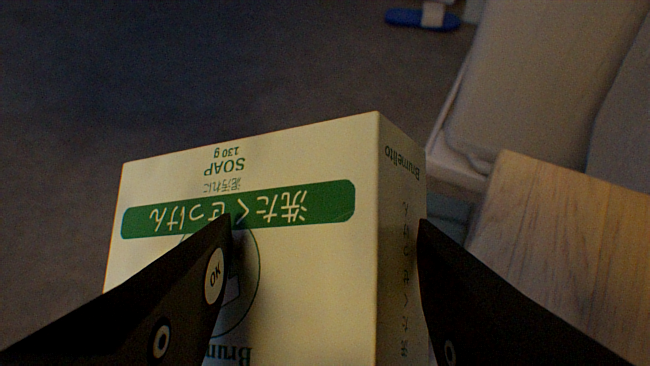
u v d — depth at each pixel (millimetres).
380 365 104
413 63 1622
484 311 85
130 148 1428
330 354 106
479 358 87
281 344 114
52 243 1248
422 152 139
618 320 244
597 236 272
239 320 122
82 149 1428
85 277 1191
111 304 84
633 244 268
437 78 1579
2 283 1186
